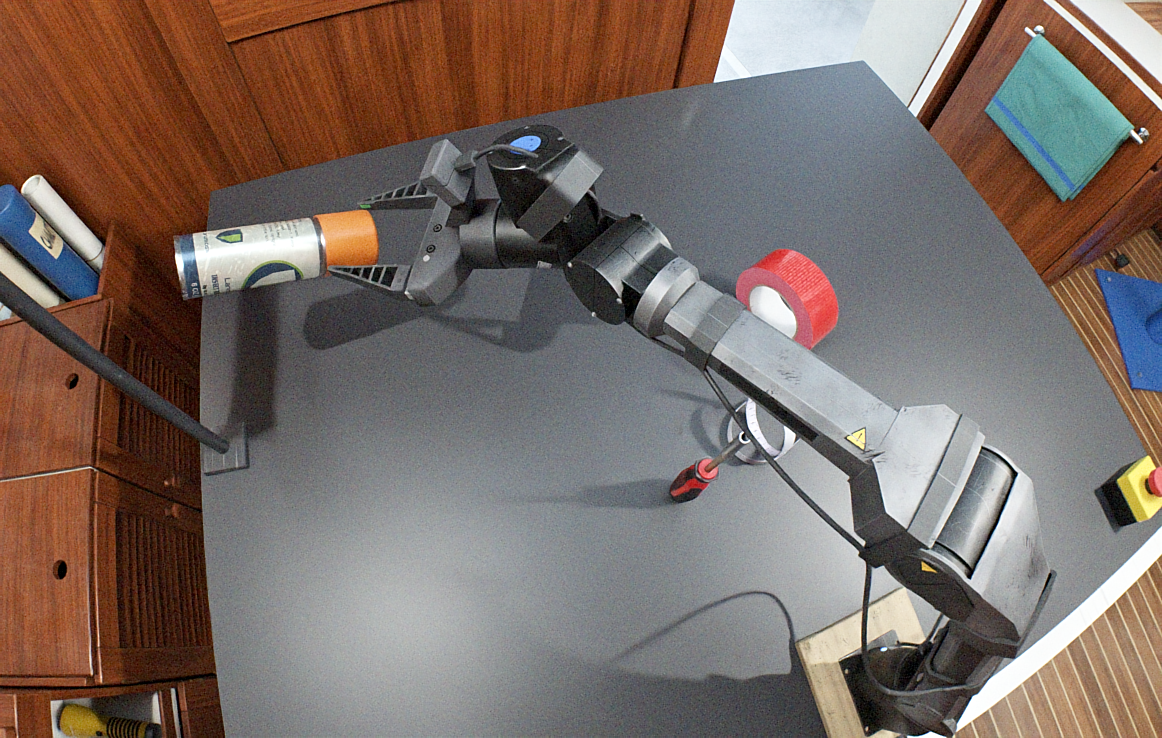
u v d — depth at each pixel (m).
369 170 0.907
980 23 1.329
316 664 0.505
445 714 0.476
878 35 1.796
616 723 0.463
